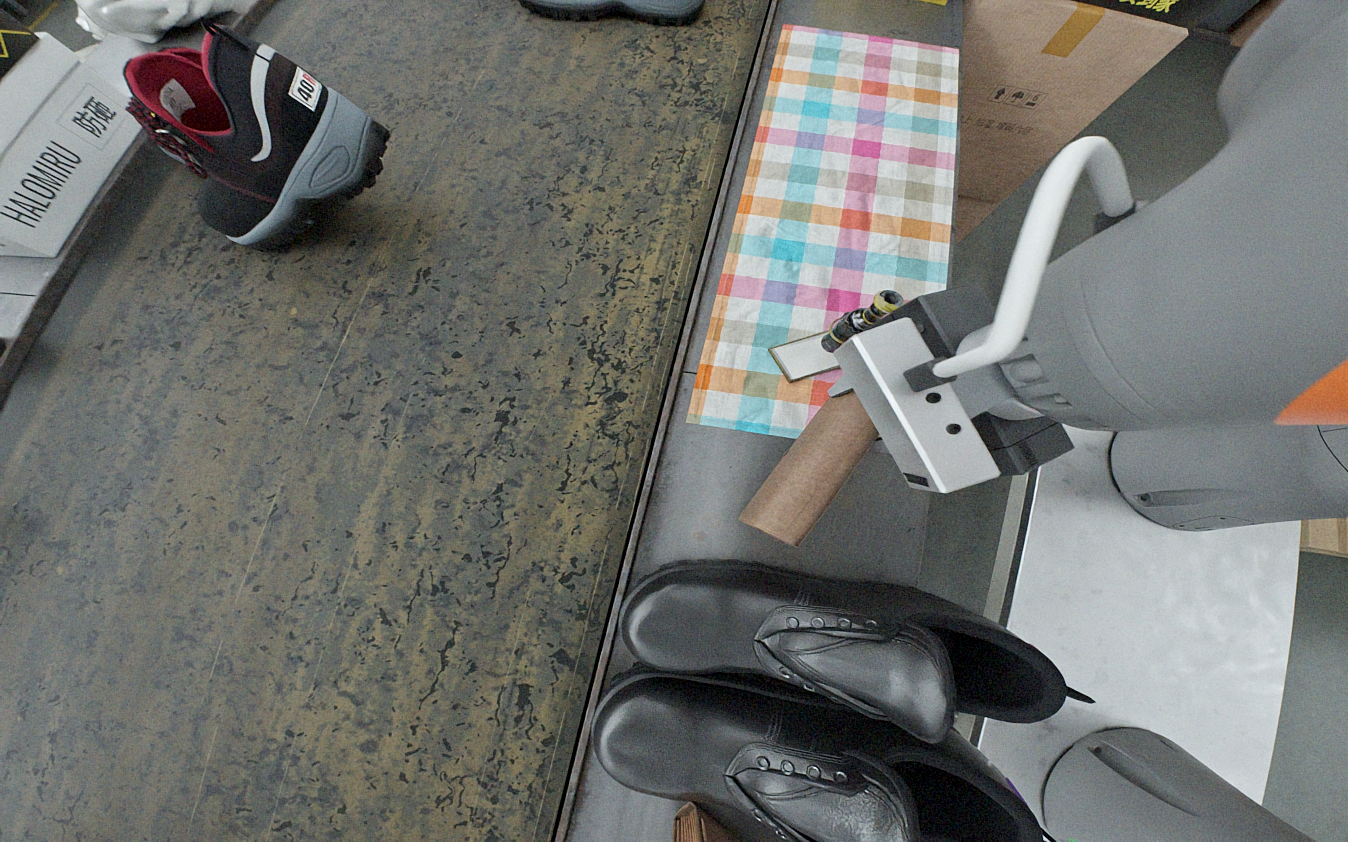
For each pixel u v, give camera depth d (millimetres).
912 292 399
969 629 246
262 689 329
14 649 330
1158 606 473
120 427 369
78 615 337
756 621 266
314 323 390
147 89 231
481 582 347
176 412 372
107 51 469
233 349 384
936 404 137
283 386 378
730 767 248
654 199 418
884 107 444
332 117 264
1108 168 98
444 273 400
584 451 368
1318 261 67
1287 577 479
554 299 395
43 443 366
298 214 349
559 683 333
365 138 286
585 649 338
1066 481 500
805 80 450
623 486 363
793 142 432
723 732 260
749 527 357
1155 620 470
